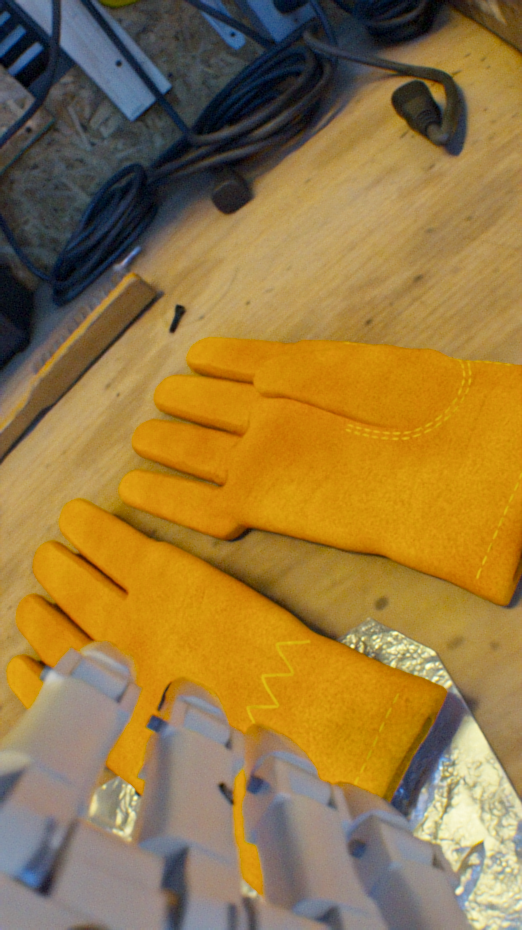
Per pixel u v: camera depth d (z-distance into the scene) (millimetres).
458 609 200
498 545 186
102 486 377
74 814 57
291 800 83
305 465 256
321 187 407
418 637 204
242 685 204
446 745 176
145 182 550
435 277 290
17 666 307
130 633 253
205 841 60
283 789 85
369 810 97
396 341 284
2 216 608
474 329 258
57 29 451
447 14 454
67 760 62
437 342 268
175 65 587
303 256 373
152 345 433
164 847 58
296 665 193
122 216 543
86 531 308
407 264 308
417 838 88
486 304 261
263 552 268
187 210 534
